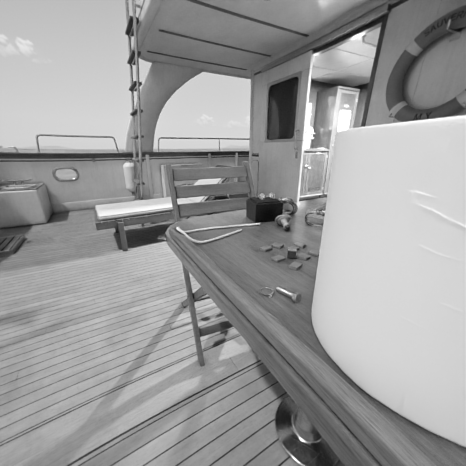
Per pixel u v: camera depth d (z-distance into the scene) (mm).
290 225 610
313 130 4471
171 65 3460
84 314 1402
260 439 800
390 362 172
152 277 1801
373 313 173
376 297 169
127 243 2451
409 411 173
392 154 145
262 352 247
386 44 2051
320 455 756
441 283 140
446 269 137
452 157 124
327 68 3547
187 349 1152
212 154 4604
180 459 754
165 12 2192
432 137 127
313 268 392
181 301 1516
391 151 145
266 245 473
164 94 3661
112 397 935
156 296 1568
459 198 126
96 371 1045
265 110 3432
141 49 2968
